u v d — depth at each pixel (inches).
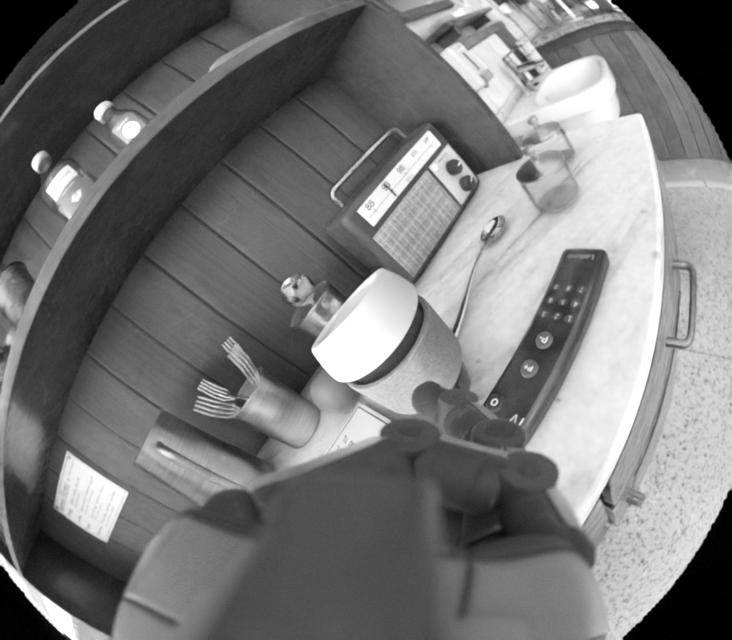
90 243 8.38
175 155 10.26
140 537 15.73
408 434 2.89
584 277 6.51
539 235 10.08
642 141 6.16
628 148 6.95
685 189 22.04
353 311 6.68
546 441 5.72
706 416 12.12
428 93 14.49
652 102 16.89
